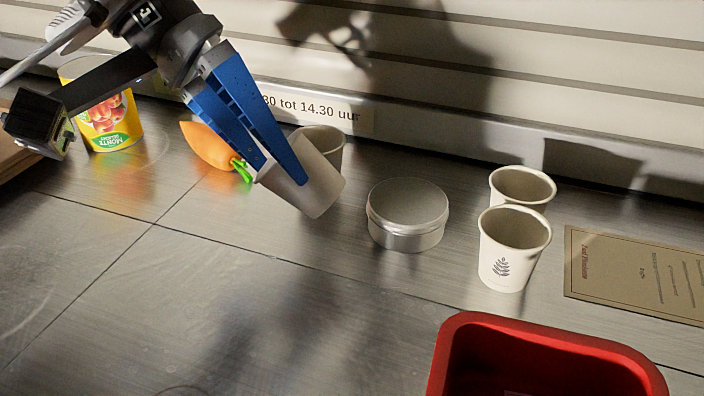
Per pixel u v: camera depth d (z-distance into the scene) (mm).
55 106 330
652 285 484
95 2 340
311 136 608
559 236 540
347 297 475
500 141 613
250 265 508
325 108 676
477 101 599
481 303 469
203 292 481
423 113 629
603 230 547
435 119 627
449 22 562
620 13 495
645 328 446
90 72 384
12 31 811
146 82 764
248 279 494
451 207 579
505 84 576
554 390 392
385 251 523
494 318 380
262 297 476
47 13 764
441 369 347
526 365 388
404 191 541
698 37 484
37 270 504
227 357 425
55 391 401
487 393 394
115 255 520
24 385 405
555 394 391
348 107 662
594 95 549
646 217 564
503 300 472
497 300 472
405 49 594
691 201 576
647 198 590
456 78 592
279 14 626
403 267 505
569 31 525
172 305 469
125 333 444
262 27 645
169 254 521
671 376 409
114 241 537
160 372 414
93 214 572
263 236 542
